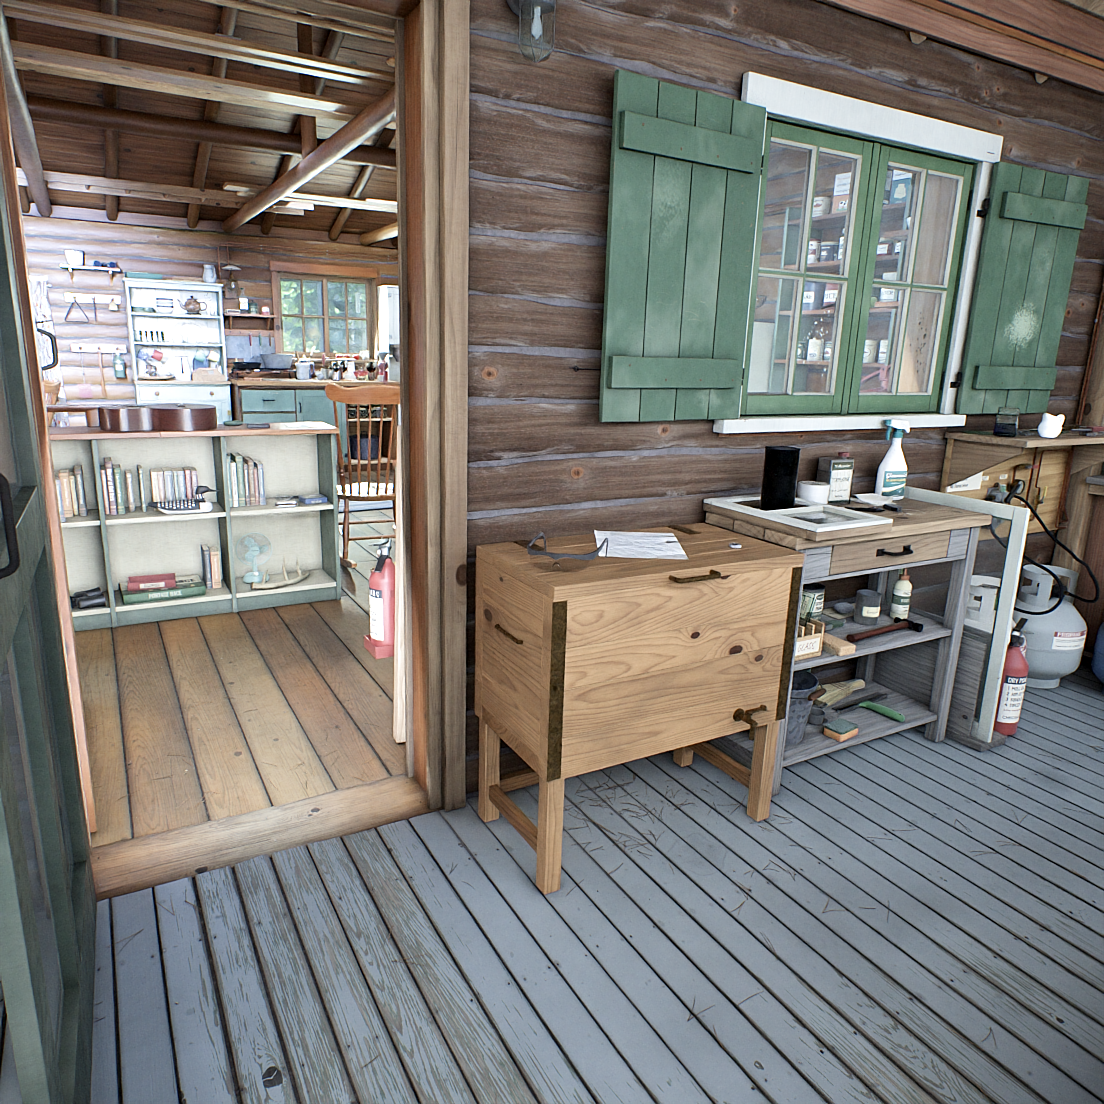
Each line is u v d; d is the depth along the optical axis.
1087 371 3.290
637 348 2.095
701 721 1.984
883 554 2.315
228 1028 1.489
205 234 7.313
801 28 2.203
